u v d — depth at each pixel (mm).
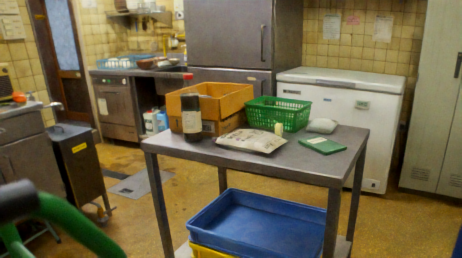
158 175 1261
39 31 3103
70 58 3239
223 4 2186
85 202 1885
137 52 3430
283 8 2246
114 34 3212
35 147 1526
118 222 2049
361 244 1936
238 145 1098
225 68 2425
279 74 2299
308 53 2783
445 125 2172
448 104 2106
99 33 3038
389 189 2585
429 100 2143
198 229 1378
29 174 1521
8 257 1669
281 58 2398
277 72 2383
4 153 1384
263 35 2186
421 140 2280
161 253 1797
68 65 3295
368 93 2133
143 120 3156
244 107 1361
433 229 2090
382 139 2233
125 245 1841
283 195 2448
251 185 2577
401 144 2829
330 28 2620
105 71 2916
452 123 2149
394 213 2260
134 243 1864
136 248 1823
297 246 1431
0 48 1590
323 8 2570
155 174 1243
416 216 2231
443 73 2034
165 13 2996
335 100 2237
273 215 1650
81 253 1749
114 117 3132
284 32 2351
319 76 2228
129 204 2257
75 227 291
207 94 1497
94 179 1922
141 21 3240
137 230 1982
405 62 2526
